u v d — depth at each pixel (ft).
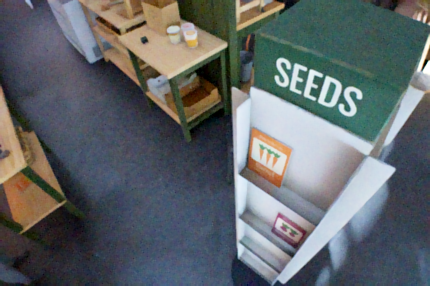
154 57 5.833
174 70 5.466
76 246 5.736
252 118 1.358
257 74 1.124
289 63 0.970
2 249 5.671
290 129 1.212
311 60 0.897
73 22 8.822
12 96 9.588
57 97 9.282
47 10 15.211
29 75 10.440
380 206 5.961
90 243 5.777
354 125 0.954
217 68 7.119
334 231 1.560
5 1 18.330
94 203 6.438
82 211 6.307
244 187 1.960
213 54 6.149
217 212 6.133
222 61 6.486
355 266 5.161
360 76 0.811
